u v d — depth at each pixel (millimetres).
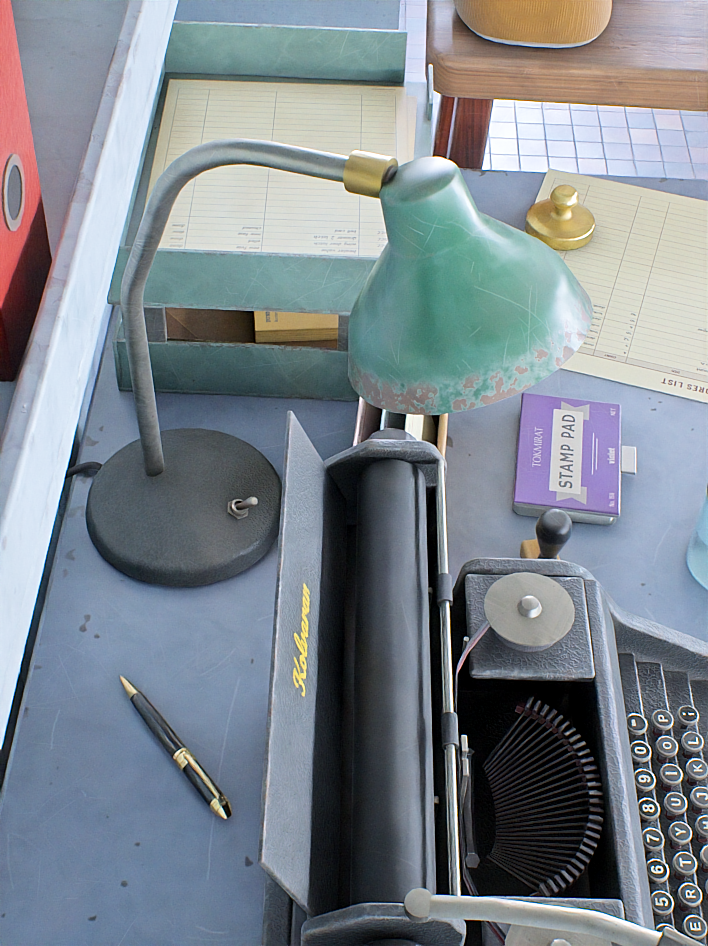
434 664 764
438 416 1092
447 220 721
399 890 637
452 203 719
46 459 375
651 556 1024
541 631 778
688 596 1000
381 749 688
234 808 874
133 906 827
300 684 699
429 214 717
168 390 1123
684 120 2756
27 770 887
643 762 828
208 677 940
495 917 608
